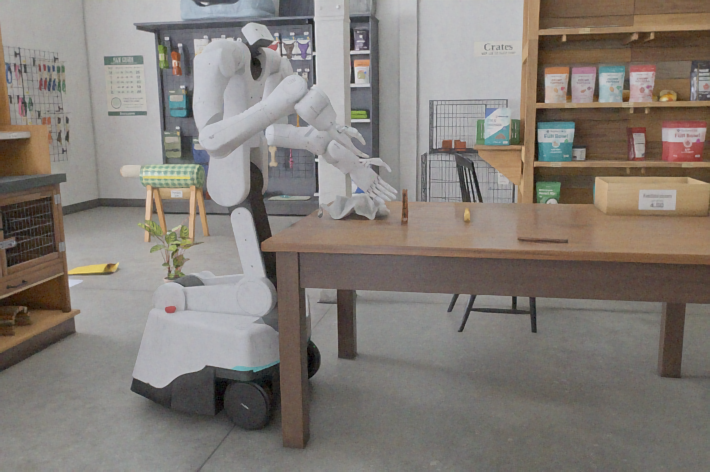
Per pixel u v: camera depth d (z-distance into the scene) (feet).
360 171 7.658
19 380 9.301
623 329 11.117
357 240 6.874
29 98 21.518
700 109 14.086
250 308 8.015
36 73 22.727
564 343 10.492
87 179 25.746
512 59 22.622
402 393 8.720
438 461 7.027
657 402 8.362
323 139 7.443
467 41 22.795
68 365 9.832
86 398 8.687
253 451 7.281
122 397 8.704
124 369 9.652
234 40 7.617
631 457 7.059
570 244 6.541
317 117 6.885
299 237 7.075
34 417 8.161
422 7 22.876
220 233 20.327
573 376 9.202
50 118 22.642
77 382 9.207
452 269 6.658
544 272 6.489
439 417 8.029
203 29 24.390
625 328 11.166
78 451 7.328
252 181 7.946
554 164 13.601
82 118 25.341
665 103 12.998
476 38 22.722
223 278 8.694
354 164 7.550
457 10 22.676
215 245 18.514
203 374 7.736
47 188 10.506
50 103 23.223
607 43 14.203
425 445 7.365
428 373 9.369
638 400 8.426
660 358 9.199
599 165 13.439
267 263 8.068
